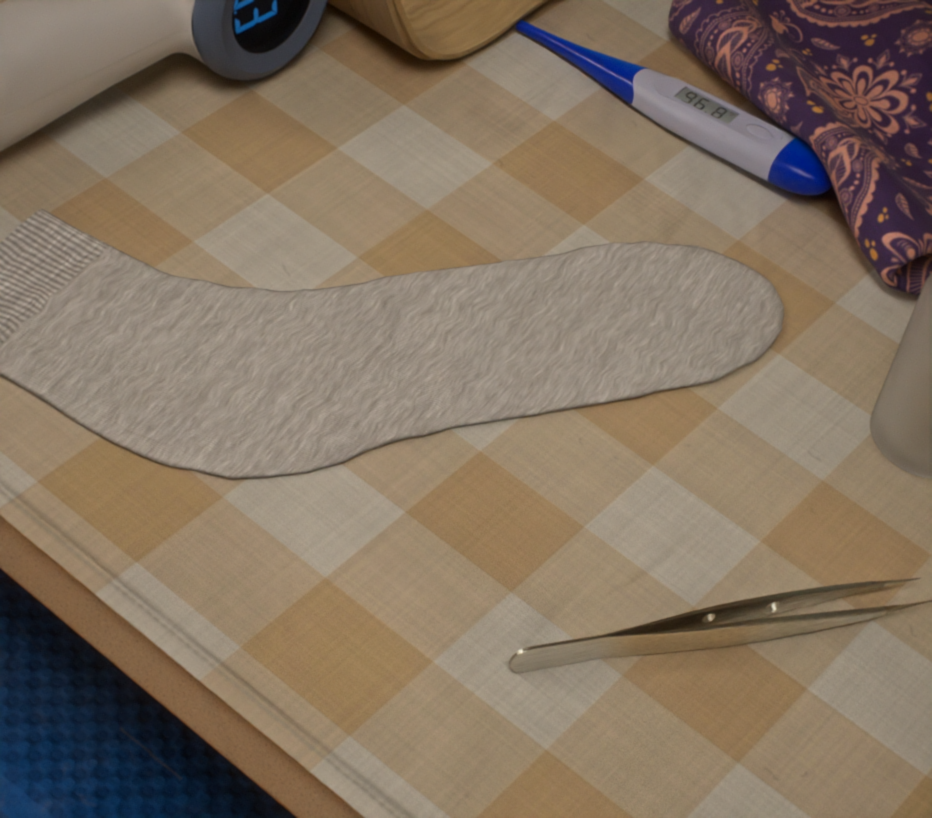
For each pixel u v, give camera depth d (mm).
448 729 537
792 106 682
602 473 602
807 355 646
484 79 712
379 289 635
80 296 616
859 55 731
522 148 691
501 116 700
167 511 571
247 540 568
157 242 639
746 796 536
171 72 692
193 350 608
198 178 660
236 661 542
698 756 542
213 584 557
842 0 747
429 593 565
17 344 600
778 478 610
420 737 534
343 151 678
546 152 691
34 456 577
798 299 662
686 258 663
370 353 617
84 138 665
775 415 627
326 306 627
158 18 657
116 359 602
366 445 594
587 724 544
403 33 688
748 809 534
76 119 670
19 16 639
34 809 885
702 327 644
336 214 658
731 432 620
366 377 611
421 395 609
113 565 557
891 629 579
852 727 555
